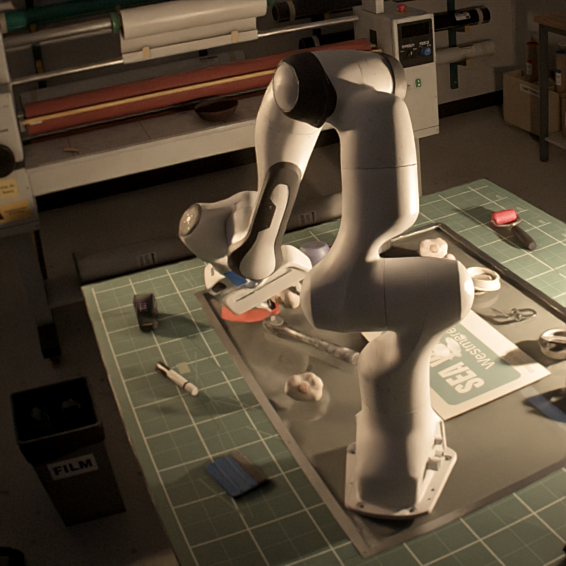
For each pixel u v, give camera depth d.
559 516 1.096
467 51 5.440
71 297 3.040
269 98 1.278
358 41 3.518
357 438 1.197
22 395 2.141
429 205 2.217
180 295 1.793
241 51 4.662
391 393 1.151
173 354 1.561
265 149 1.296
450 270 1.127
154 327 1.653
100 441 2.040
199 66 4.524
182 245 3.302
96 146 2.815
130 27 2.987
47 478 1.987
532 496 1.145
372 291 1.105
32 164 2.660
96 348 3.052
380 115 1.111
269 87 1.287
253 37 3.443
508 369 1.476
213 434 1.318
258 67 3.281
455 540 1.065
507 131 5.328
